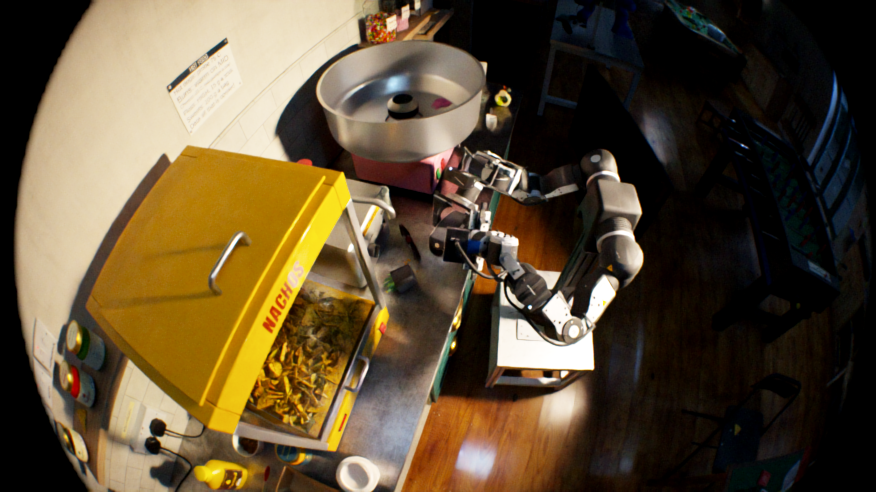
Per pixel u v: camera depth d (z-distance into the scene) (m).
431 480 1.481
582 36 2.393
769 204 1.366
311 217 0.467
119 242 0.447
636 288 2.040
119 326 0.356
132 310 0.372
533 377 1.767
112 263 0.423
